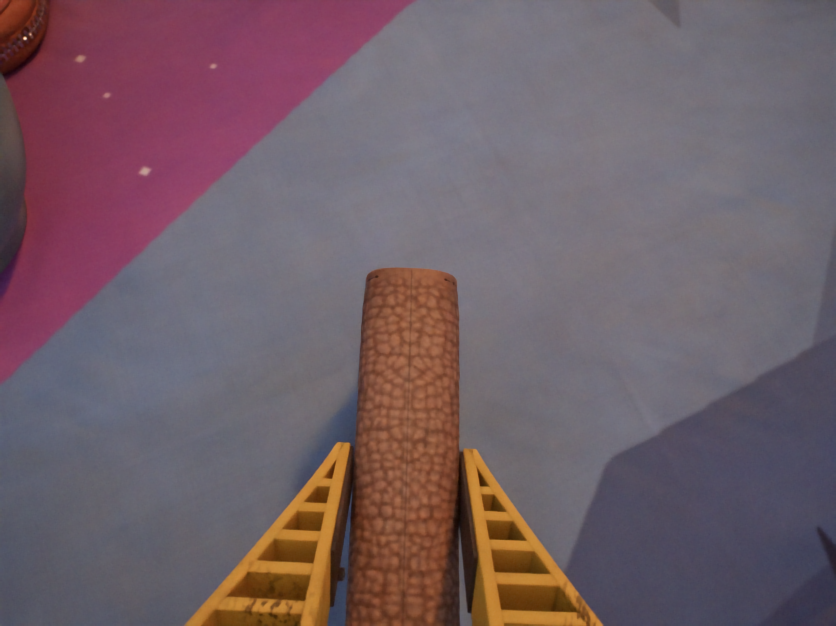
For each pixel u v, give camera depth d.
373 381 0.182
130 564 0.260
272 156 0.339
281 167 0.337
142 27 0.369
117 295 0.305
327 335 0.303
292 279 0.313
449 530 0.169
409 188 0.336
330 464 0.174
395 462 0.172
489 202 0.335
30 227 0.316
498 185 0.340
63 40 0.363
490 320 0.310
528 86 0.367
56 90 0.349
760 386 0.304
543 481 0.282
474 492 0.165
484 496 0.165
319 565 0.135
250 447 0.281
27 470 0.272
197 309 0.304
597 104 0.365
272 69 0.362
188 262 0.313
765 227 0.339
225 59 0.363
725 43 0.389
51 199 0.323
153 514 0.268
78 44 0.362
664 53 0.383
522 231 0.330
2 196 0.253
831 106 0.375
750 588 0.269
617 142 0.355
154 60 0.360
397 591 0.160
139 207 0.323
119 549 0.262
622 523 0.277
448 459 0.176
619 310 0.316
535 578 0.135
